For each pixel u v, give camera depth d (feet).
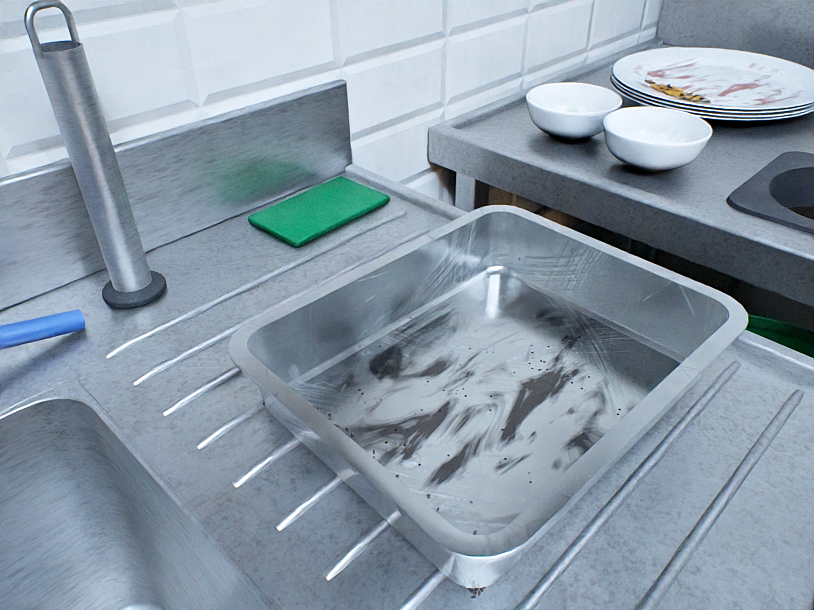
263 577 1.319
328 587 1.300
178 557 1.706
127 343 1.905
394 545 1.374
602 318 1.960
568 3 3.682
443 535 1.129
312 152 2.703
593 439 1.579
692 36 4.381
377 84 2.890
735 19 4.160
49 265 2.111
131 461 1.636
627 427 1.329
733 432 1.624
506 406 1.672
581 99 3.301
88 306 2.081
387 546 1.373
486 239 2.126
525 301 2.045
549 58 3.766
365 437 1.590
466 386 1.733
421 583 1.305
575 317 1.975
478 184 3.338
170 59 2.182
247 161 2.491
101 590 2.161
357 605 1.270
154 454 1.583
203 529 1.413
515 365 1.800
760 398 1.720
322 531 1.403
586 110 3.295
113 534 2.061
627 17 4.210
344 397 1.704
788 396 1.725
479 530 1.377
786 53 4.044
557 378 1.756
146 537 1.928
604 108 3.223
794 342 3.623
